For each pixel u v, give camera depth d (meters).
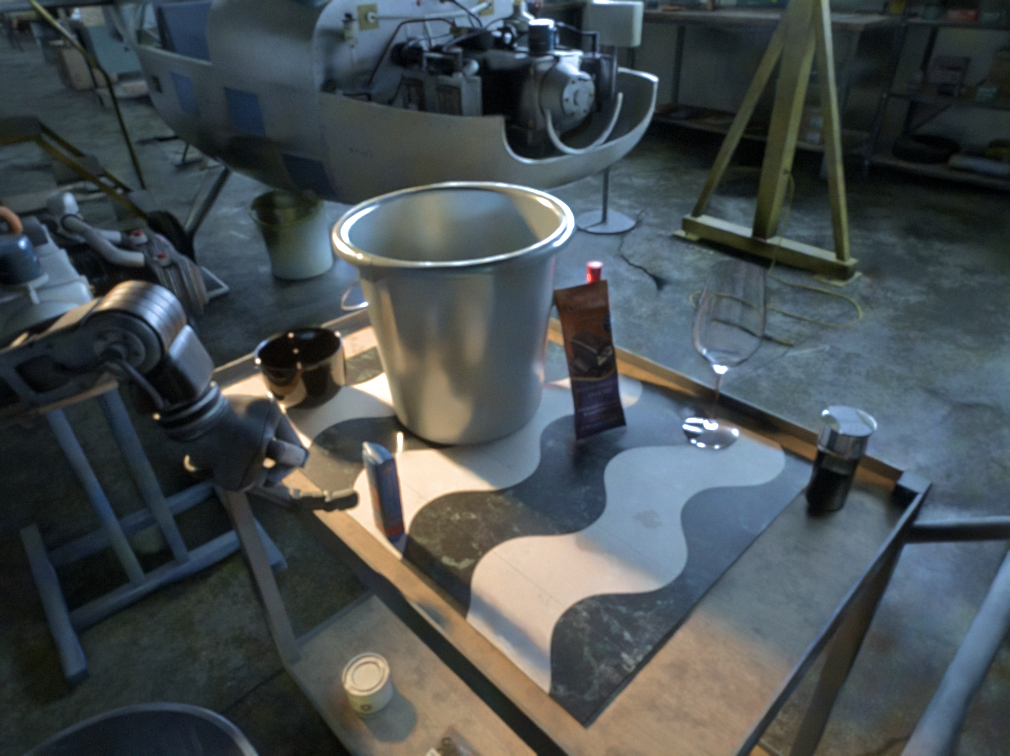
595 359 0.841
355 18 2.034
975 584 1.642
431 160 1.834
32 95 8.136
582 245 3.538
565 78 1.866
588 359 0.838
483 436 0.845
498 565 0.695
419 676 1.311
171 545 1.689
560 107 1.893
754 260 3.296
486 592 0.667
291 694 1.466
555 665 0.597
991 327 2.671
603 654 0.605
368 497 0.788
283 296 3.153
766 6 4.741
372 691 1.208
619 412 0.871
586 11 6.081
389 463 0.677
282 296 3.153
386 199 0.866
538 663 0.600
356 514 0.765
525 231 0.887
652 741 0.540
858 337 2.645
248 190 4.569
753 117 5.080
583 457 0.834
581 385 0.840
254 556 1.164
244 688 1.482
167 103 3.046
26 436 2.299
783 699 0.575
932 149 4.010
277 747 1.370
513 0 2.420
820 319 2.777
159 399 0.548
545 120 1.809
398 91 2.276
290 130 2.285
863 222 3.663
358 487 0.804
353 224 0.809
